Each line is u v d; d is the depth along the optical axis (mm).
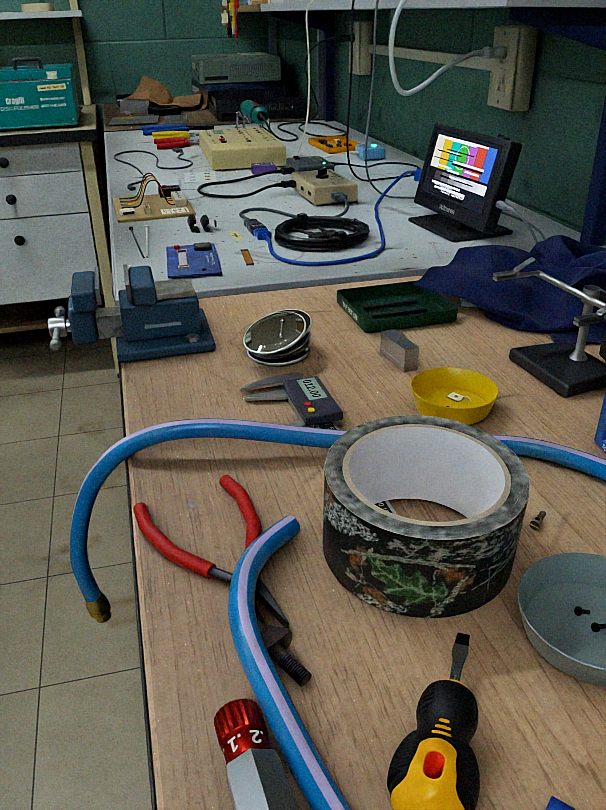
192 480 470
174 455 497
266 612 366
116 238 972
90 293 604
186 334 652
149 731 307
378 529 339
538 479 465
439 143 990
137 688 1261
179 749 298
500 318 692
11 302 2112
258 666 307
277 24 2459
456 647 329
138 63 2429
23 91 1859
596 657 334
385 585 356
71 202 2016
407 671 332
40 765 1129
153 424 534
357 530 350
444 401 555
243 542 415
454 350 641
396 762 266
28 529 1655
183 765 291
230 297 766
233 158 1356
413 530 337
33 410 2151
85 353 2504
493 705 315
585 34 779
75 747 1157
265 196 1175
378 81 1625
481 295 691
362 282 801
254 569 364
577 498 447
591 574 374
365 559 355
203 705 317
